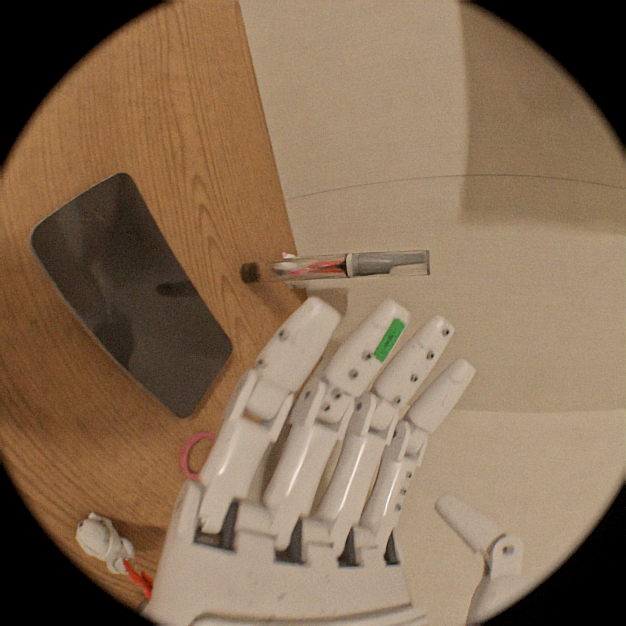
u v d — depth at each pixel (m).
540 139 0.132
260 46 0.179
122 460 0.115
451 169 0.186
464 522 0.062
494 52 0.107
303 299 0.308
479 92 0.137
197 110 0.151
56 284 0.082
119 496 0.106
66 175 0.081
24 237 0.067
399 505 0.074
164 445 0.145
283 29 0.160
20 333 0.068
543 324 0.206
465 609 0.094
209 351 0.176
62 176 0.079
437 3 0.096
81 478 0.087
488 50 0.108
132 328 0.123
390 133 0.192
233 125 0.187
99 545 0.069
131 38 0.077
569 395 0.218
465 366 0.083
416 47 0.135
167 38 0.101
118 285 0.115
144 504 0.121
